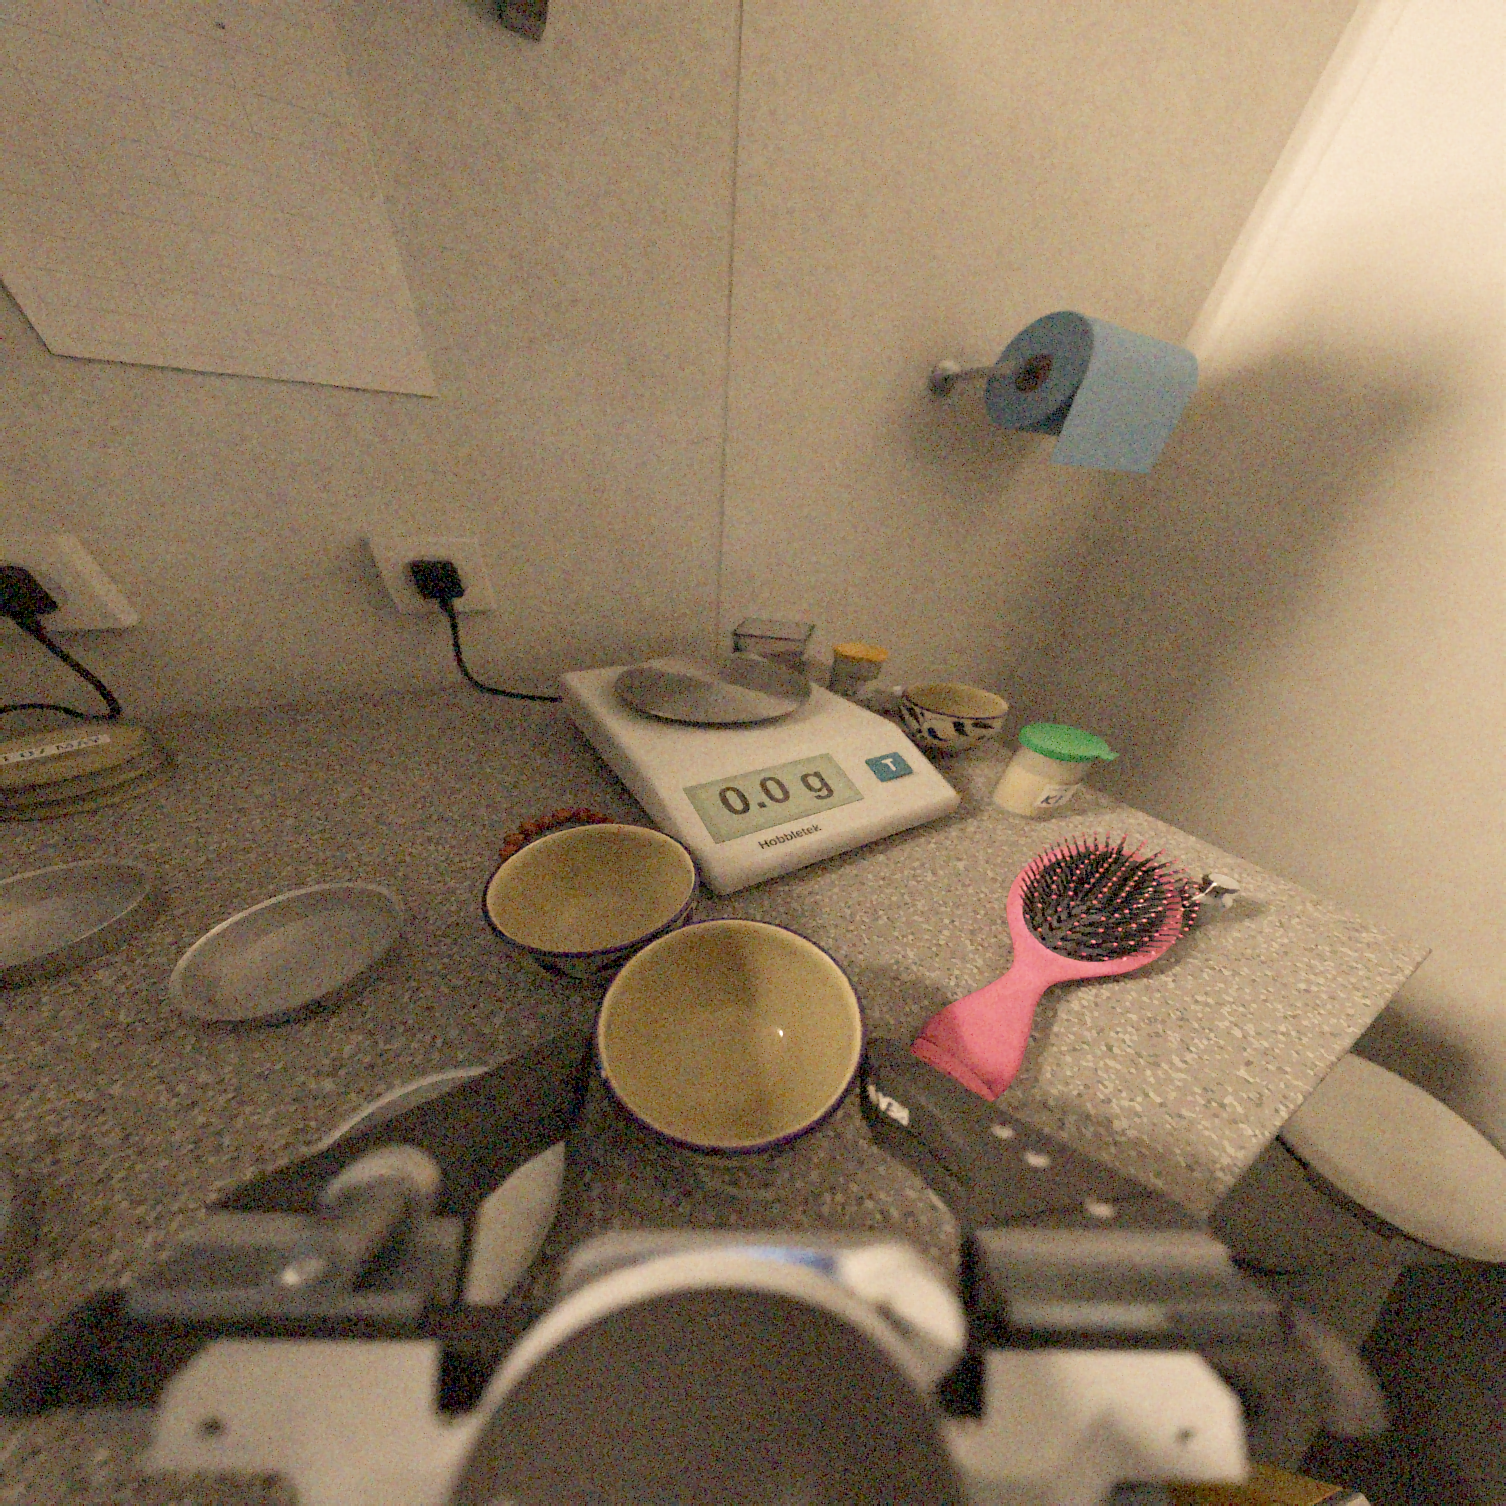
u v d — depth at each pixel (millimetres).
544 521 504
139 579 402
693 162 392
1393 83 549
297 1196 87
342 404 390
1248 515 745
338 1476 57
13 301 302
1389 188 570
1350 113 576
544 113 345
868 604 775
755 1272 62
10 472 341
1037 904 260
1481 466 573
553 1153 166
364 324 367
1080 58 459
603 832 246
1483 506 580
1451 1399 535
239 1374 64
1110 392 537
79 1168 159
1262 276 666
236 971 220
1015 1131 114
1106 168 528
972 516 755
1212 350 723
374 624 495
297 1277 67
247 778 352
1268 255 656
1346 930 281
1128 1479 63
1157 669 902
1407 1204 539
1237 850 883
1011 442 700
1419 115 542
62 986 211
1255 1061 211
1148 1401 65
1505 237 523
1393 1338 639
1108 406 548
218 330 340
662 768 295
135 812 313
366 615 488
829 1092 165
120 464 360
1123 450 602
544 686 530
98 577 381
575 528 521
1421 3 523
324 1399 62
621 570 571
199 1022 201
